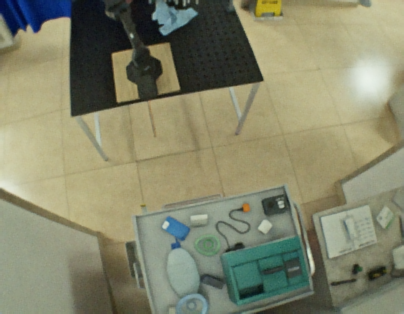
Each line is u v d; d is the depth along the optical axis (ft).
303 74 9.274
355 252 4.633
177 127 8.407
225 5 6.484
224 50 6.045
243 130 8.507
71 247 5.027
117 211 7.588
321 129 8.696
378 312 3.342
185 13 6.214
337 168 8.345
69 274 4.556
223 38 6.148
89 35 6.005
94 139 6.666
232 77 5.845
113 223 7.484
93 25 6.101
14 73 8.691
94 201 7.621
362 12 10.641
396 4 11.220
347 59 9.667
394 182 5.615
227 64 5.937
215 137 8.387
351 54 9.766
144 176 7.922
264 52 9.432
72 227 5.347
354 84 9.341
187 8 6.380
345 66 9.553
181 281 3.873
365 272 4.528
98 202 7.621
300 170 8.250
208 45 6.061
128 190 7.778
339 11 10.478
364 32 10.236
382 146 8.690
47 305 3.382
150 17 6.235
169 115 8.506
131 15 6.234
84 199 7.616
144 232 4.458
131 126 8.337
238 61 5.979
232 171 8.118
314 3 10.291
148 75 5.481
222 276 4.327
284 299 4.227
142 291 7.003
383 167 5.931
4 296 2.446
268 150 8.370
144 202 7.711
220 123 8.527
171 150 8.190
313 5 10.399
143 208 4.627
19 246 3.126
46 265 3.762
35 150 7.927
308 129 8.663
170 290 4.213
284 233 4.583
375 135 8.791
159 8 6.124
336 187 8.091
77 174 7.808
